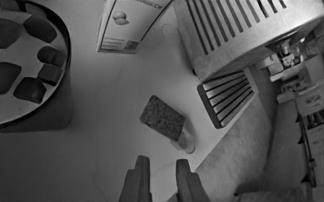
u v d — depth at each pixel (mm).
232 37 279
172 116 235
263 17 253
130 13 118
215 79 426
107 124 114
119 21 115
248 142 2171
